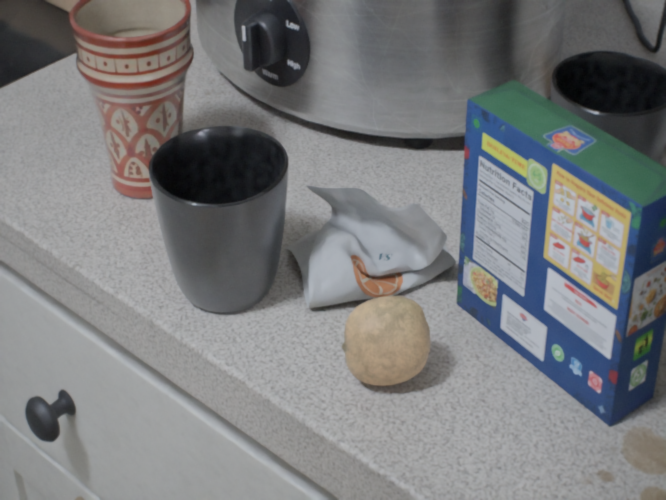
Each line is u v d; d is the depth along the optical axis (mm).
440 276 743
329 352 686
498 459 617
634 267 580
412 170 843
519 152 624
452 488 601
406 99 831
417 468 613
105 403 827
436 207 805
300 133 886
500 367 674
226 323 709
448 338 695
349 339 643
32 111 919
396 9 797
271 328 704
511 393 657
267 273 707
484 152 649
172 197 664
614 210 577
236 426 695
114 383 804
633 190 572
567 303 630
